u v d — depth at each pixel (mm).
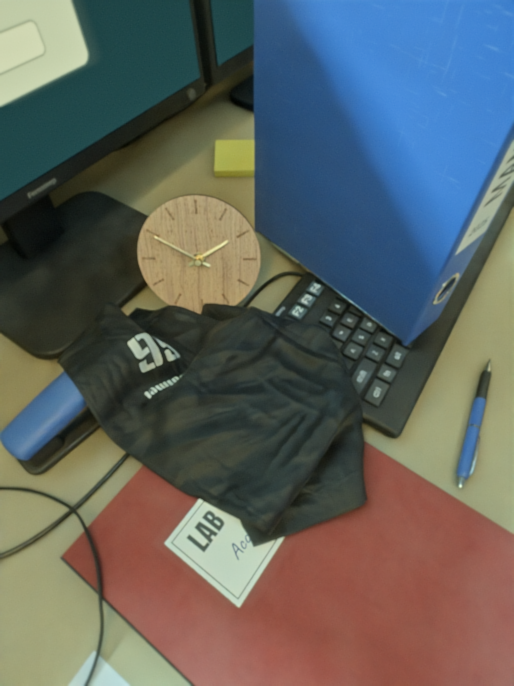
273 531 330
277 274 496
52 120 394
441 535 331
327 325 441
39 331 442
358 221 379
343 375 385
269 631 296
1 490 365
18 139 377
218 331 403
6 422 399
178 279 441
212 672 283
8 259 499
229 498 338
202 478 349
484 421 402
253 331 396
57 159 414
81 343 389
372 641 293
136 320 459
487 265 515
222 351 386
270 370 393
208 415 365
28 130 380
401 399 396
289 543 327
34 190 410
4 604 318
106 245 513
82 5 373
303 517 335
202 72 520
